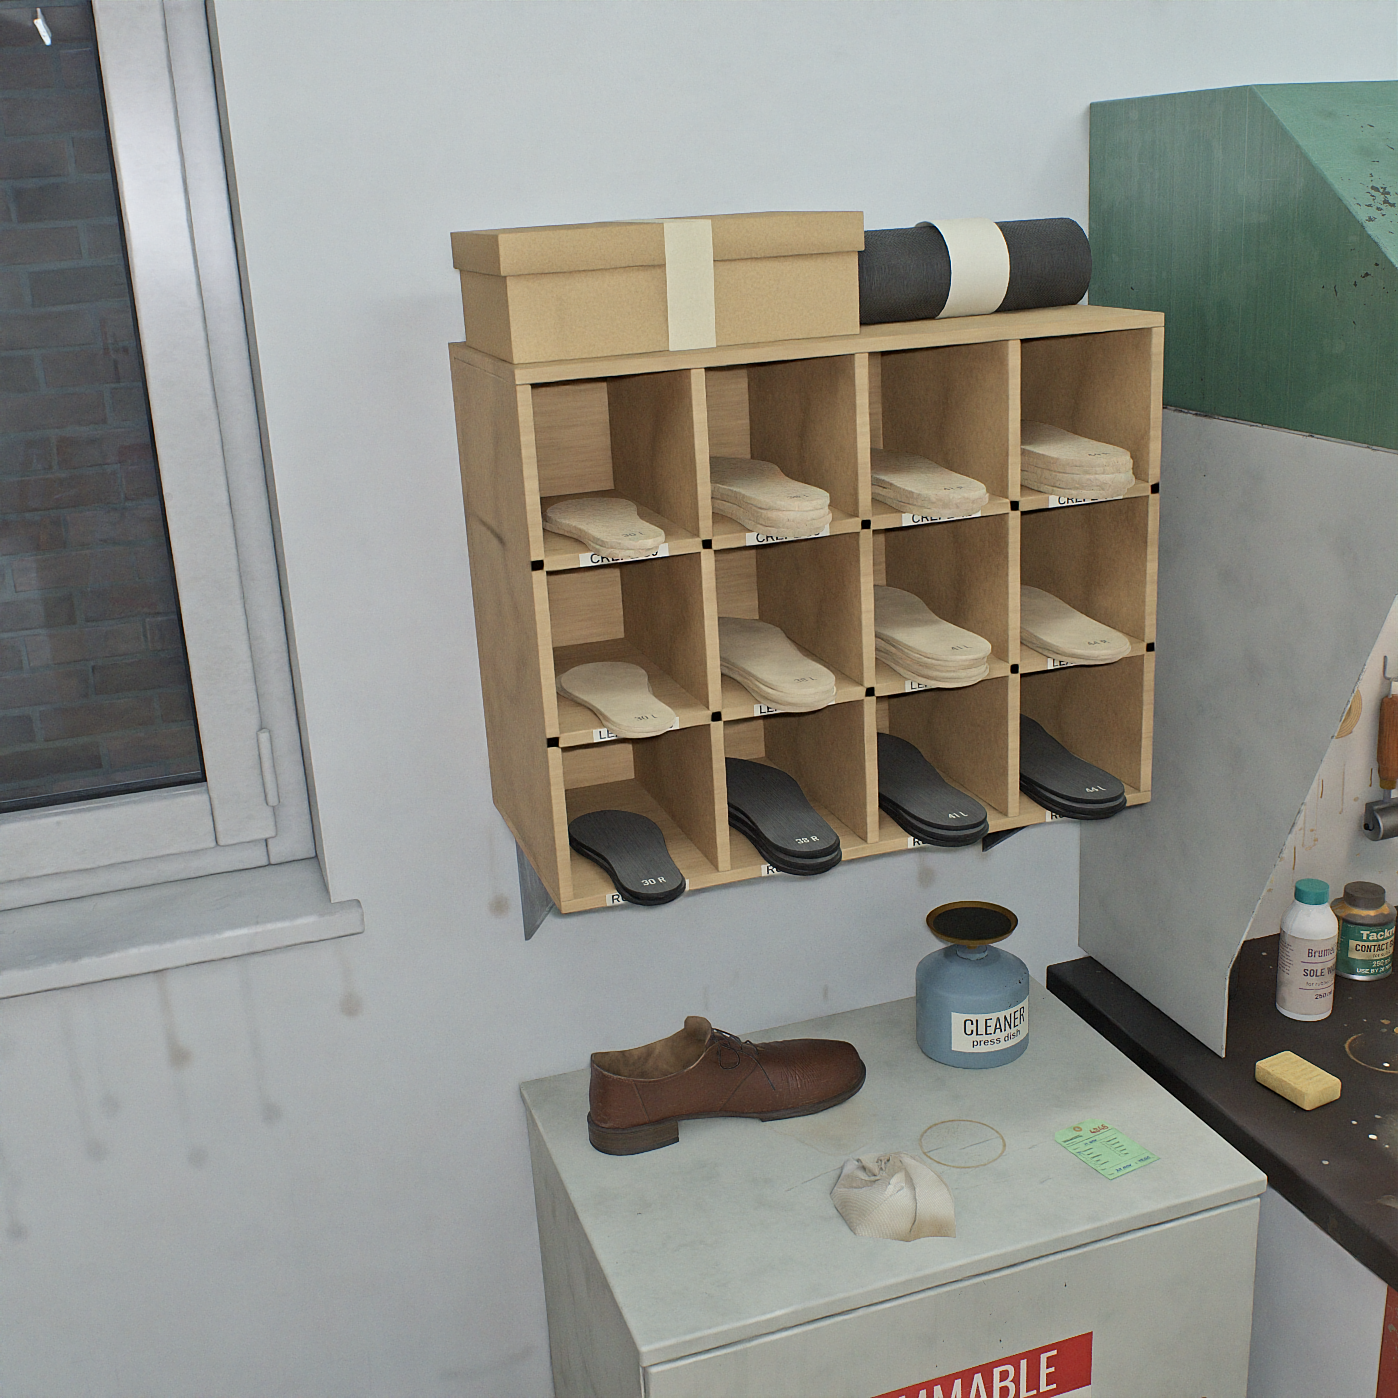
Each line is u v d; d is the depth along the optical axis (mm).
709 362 1297
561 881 1377
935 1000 1685
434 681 1597
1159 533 1652
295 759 1701
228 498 1588
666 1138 1582
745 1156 1562
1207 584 1586
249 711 1650
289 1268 1718
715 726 1385
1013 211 1660
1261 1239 1642
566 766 1636
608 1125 1569
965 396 1465
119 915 1621
